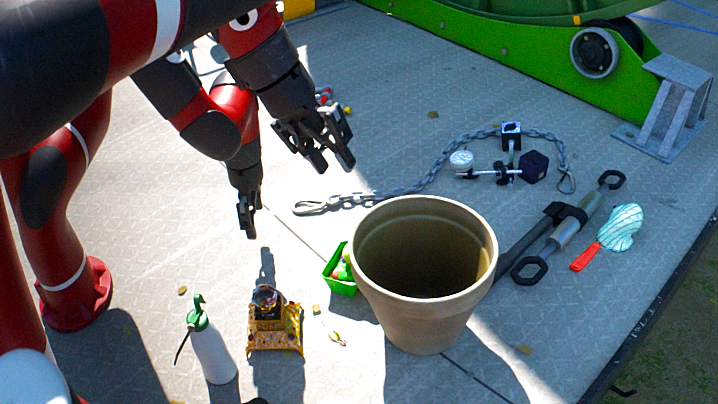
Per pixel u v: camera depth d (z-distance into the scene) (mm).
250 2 388
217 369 732
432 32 2058
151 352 746
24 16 158
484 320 1024
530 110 1703
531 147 1537
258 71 587
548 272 1164
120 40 236
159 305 830
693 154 1688
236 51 564
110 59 232
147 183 1072
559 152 1523
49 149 577
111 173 1058
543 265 1130
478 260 947
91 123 692
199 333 687
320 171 744
